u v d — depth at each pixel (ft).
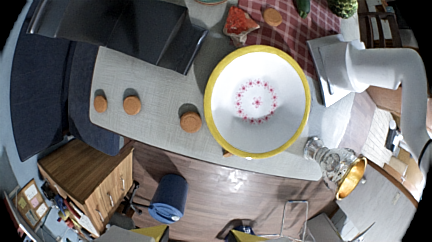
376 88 2.326
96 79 0.839
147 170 3.881
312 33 0.754
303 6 0.605
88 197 1.551
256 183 4.068
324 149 0.858
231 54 0.689
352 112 3.430
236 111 0.921
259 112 0.925
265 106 0.913
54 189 1.327
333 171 0.621
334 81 0.761
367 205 2.494
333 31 0.722
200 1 0.681
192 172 3.893
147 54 0.481
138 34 0.451
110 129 0.963
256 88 0.878
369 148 4.011
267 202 4.373
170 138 0.989
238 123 0.940
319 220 4.689
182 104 0.921
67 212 1.417
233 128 0.904
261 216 4.625
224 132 0.847
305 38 0.773
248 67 0.792
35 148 1.025
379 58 0.280
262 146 0.889
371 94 2.967
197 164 3.815
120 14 0.405
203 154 1.029
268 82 0.866
